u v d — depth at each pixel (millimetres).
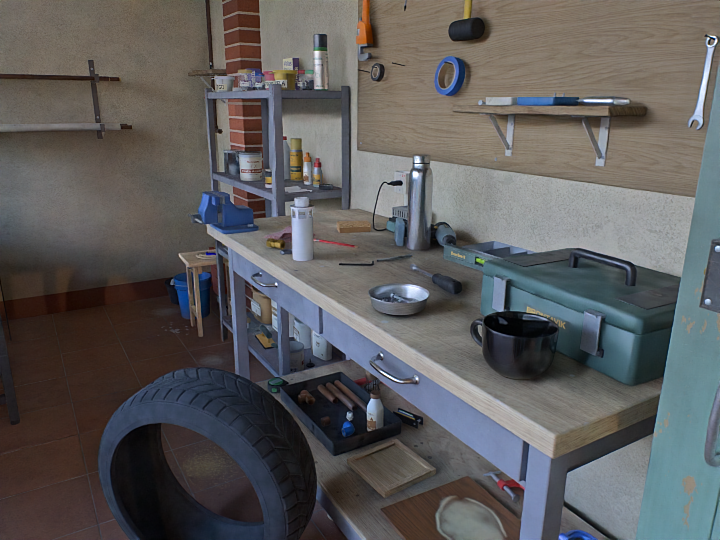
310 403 2075
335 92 2281
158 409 1423
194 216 1903
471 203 1788
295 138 2618
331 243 1781
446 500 1559
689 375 721
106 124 3381
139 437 1714
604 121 1327
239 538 1726
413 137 1972
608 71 1304
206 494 1973
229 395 1445
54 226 3522
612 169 1331
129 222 3743
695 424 724
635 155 1277
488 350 906
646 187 1265
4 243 3408
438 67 1747
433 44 1812
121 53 3474
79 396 2622
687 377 724
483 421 969
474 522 1478
